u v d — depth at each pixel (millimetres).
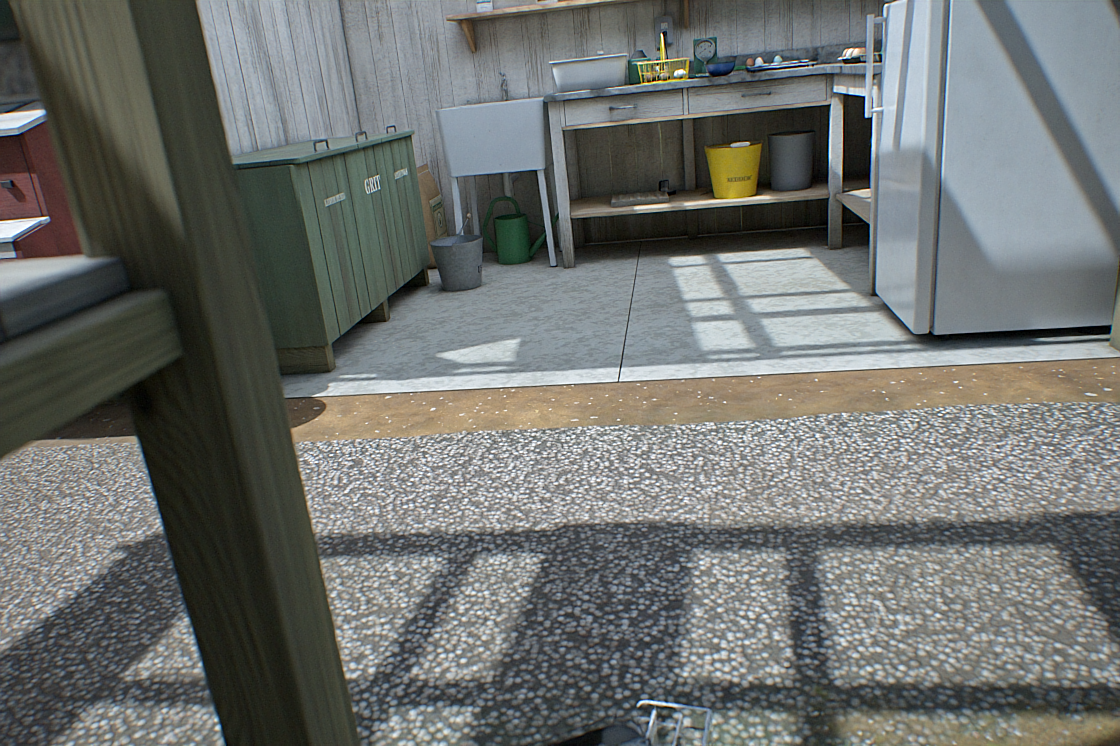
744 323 3198
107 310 516
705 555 1722
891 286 3014
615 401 2584
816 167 4706
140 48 511
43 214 2494
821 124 4629
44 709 1472
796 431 2245
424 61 4785
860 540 1717
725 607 1551
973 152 2551
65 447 2685
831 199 4154
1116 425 2090
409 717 1360
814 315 3205
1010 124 2512
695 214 4809
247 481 608
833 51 4482
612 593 1629
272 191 2919
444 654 1504
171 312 565
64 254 2549
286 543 658
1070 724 1209
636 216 4928
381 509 2059
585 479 2102
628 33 4599
